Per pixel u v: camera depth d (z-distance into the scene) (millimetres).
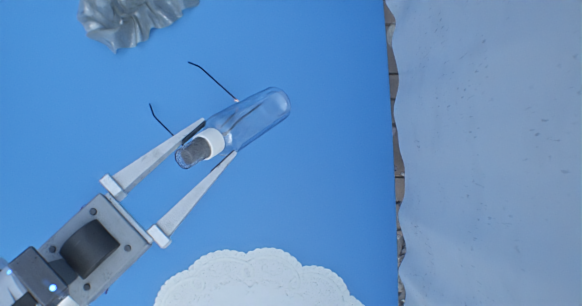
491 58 395
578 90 266
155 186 797
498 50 379
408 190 769
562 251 291
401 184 1560
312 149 800
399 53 770
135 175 384
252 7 810
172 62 806
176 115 802
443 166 575
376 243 793
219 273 790
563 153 291
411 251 755
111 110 802
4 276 315
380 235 794
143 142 800
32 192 796
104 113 802
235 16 809
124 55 806
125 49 807
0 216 795
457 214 518
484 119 425
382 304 789
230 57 806
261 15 809
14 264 258
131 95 803
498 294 396
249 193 797
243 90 804
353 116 802
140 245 356
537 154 329
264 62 806
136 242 355
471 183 478
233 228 794
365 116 802
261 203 796
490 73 400
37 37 808
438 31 559
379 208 795
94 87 804
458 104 493
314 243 793
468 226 475
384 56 806
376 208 795
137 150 800
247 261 791
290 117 802
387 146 800
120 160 799
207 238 793
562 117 287
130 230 356
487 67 405
